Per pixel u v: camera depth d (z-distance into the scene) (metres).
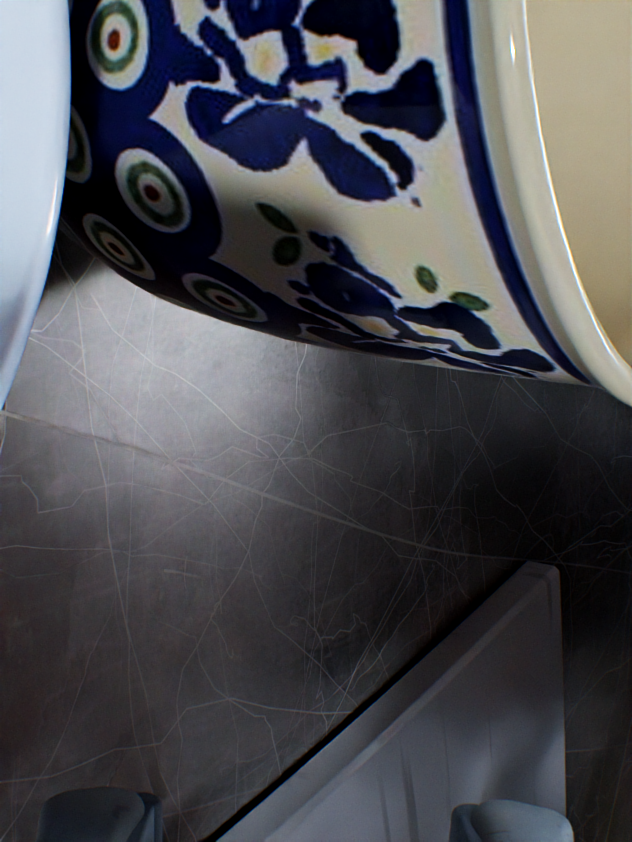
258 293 0.132
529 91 0.090
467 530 0.283
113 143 0.128
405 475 0.257
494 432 0.288
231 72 0.111
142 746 0.199
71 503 0.181
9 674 0.174
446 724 0.261
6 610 0.172
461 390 0.273
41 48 0.077
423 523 0.266
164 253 0.137
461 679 0.264
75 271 0.176
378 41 0.098
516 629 0.284
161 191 0.127
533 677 0.296
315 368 0.227
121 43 0.121
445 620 0.279
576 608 0.344
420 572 0.267
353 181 0.108
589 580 0.350
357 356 0.238
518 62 0.088
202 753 0.212
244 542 0.215
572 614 0.342
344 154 0.106
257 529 0.218
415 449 0.259
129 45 0.120
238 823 0.218
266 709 0.226
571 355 0.110
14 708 0.175
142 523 0.194
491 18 0.088
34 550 0.175
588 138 0.170
